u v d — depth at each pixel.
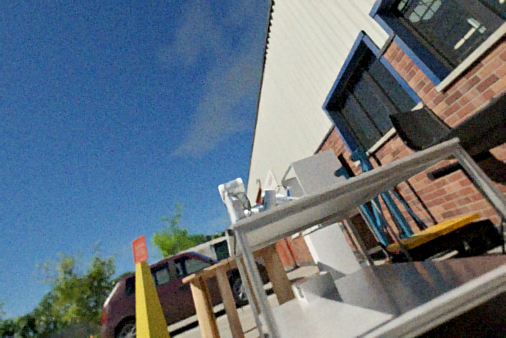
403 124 2.918
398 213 3.318
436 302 1.139
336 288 2.211
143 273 2.952
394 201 3.709
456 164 2.256
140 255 3.099
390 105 3.731
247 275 3.850
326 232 3.629
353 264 3.419
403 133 2.851
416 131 2.850
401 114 2.988
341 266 3.422
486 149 2.157
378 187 2.157
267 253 3.475
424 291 1.330
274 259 3.426
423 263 1.896
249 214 2.397
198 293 3.515
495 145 2.094
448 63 2.780
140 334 2.686
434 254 2.523
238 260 2.763
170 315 5.866
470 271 1.343
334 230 3.631
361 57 4.010
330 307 1.756
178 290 6.087
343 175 4.306
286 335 1.547
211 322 3.345
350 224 2.915
